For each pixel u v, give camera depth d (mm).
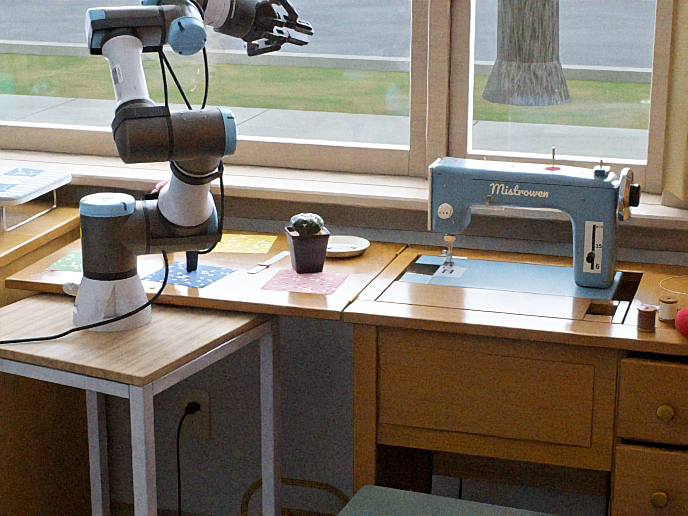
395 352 2401
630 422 2298
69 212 2945
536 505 2971
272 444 2556
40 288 2552
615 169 2838
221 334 2359
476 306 2417
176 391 3151
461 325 2338
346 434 3057
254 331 2448
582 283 2515
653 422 2287
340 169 3006
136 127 2166
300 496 3128
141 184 2945
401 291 2497
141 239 2367
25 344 2311
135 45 2265
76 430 3013
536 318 2356
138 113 2178
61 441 2953
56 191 3094
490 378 2364
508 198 2512
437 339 2378
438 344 2380
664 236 2736
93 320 2370
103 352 2275
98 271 2365
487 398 2374
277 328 2513
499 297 2464
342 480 3088
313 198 2843
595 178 2468
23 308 2489
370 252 2734
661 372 2262
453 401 2394
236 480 3165
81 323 2385
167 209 2351
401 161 2963
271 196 2868
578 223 2487
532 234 2810
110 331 2372
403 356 2399
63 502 2983
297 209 2942
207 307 2465
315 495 3117
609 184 2457
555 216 2709
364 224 2907
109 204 2340
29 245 2740
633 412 2292
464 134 2908
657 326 2317
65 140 3177
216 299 2457
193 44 2309
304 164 3027
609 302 2438
